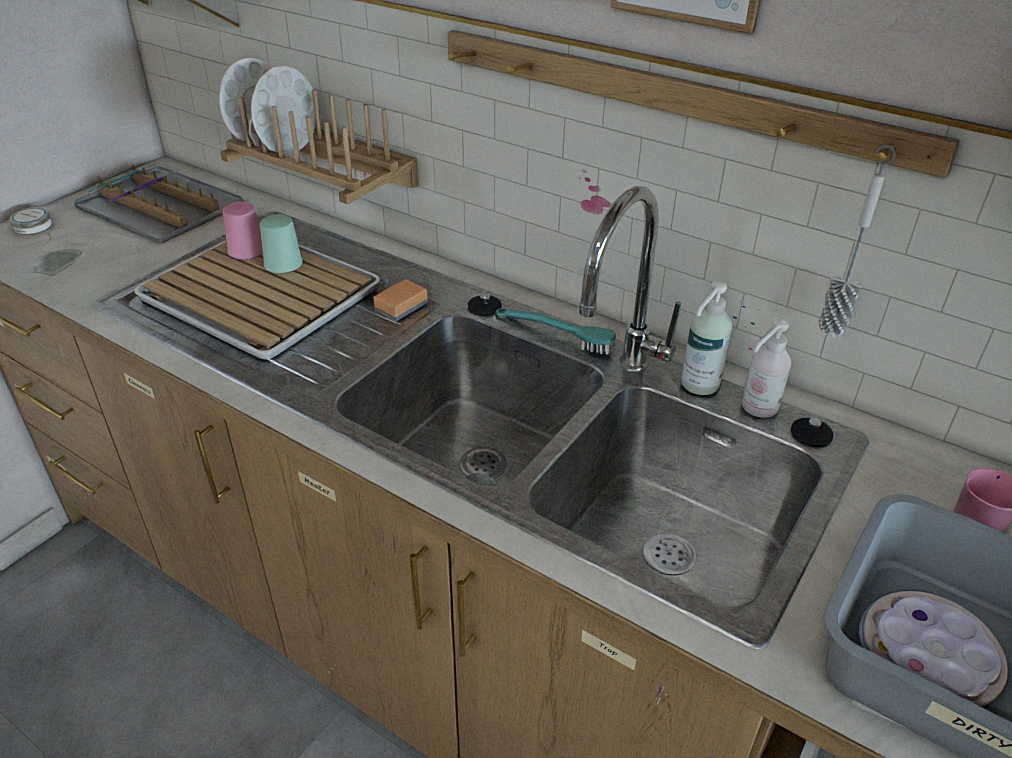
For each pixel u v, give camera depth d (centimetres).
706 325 137.4
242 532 171.1
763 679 103.0
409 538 133.4
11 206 194.5
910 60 112.6
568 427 139.0
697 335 138.8
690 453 149.0
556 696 132.6
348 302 165.3
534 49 142.0
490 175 163.4
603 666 120.5
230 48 187.2
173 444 168.1
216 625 213.8
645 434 152.8
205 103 202.4
